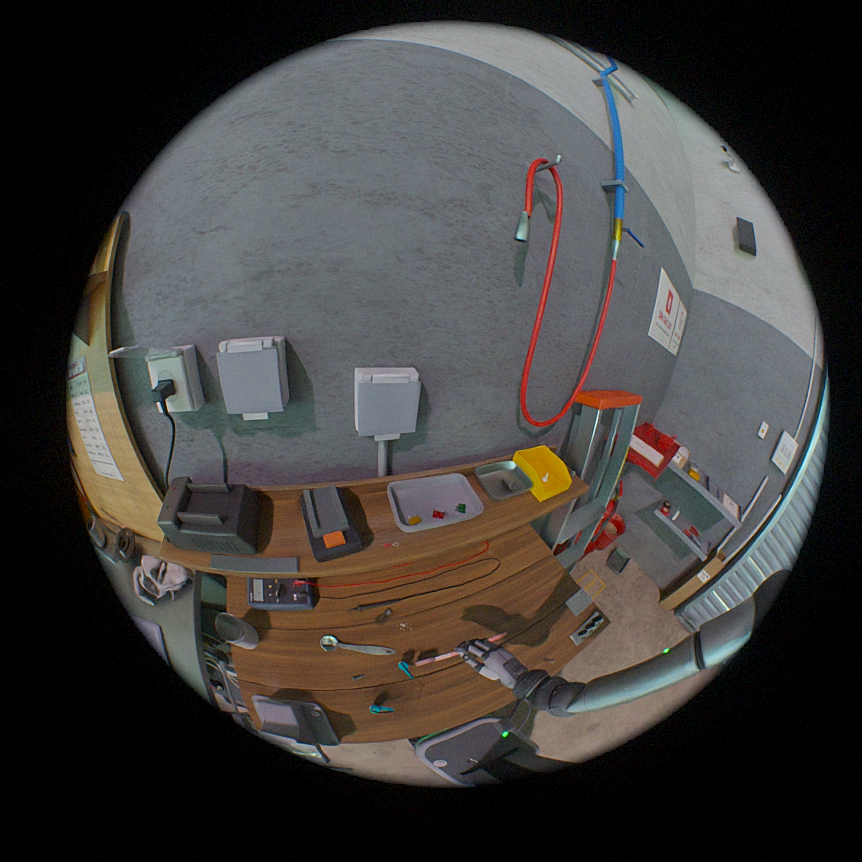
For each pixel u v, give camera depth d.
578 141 0.240
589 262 0.418
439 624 0.383
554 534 0.632
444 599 0.446
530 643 0.336
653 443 0.906
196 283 0.163
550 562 0.566
